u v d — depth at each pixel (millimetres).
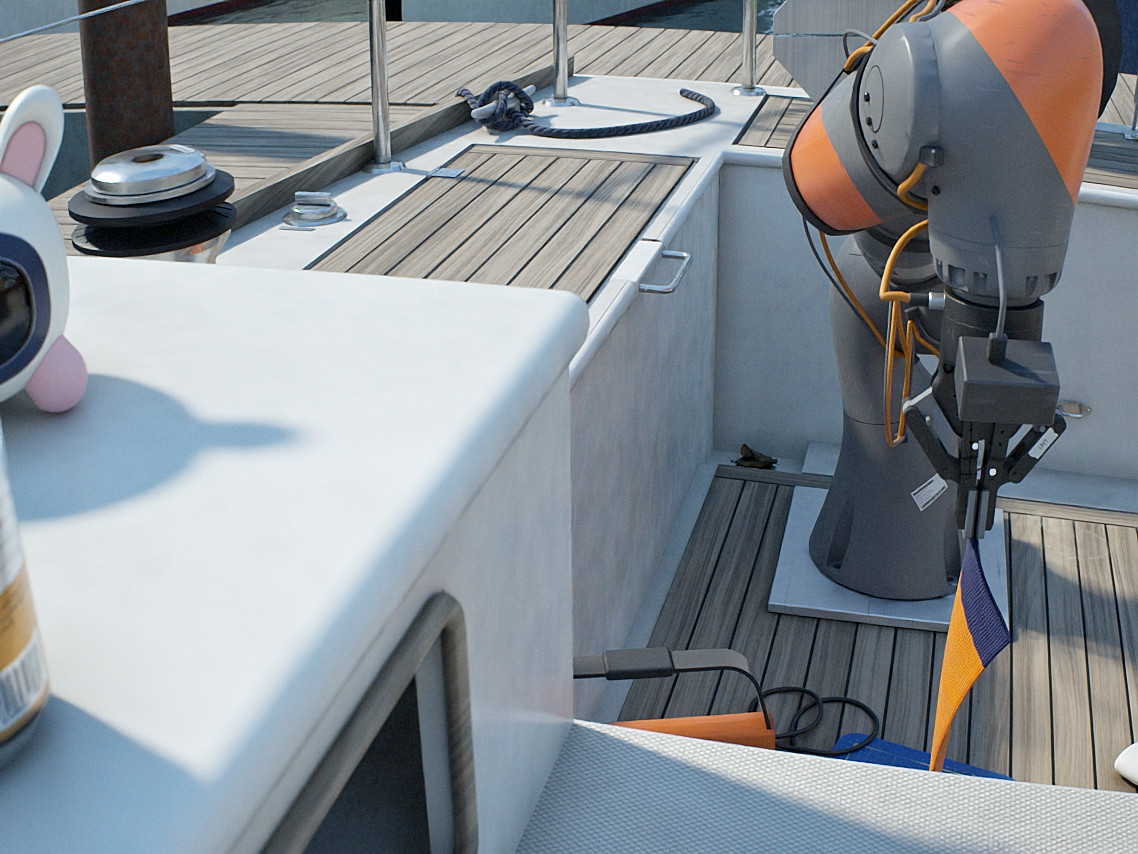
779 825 721
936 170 864
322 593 447
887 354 1499
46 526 487
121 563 463
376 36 1853
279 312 681
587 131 2070
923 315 1589
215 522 490
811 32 2043
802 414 2148
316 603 442
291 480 519
